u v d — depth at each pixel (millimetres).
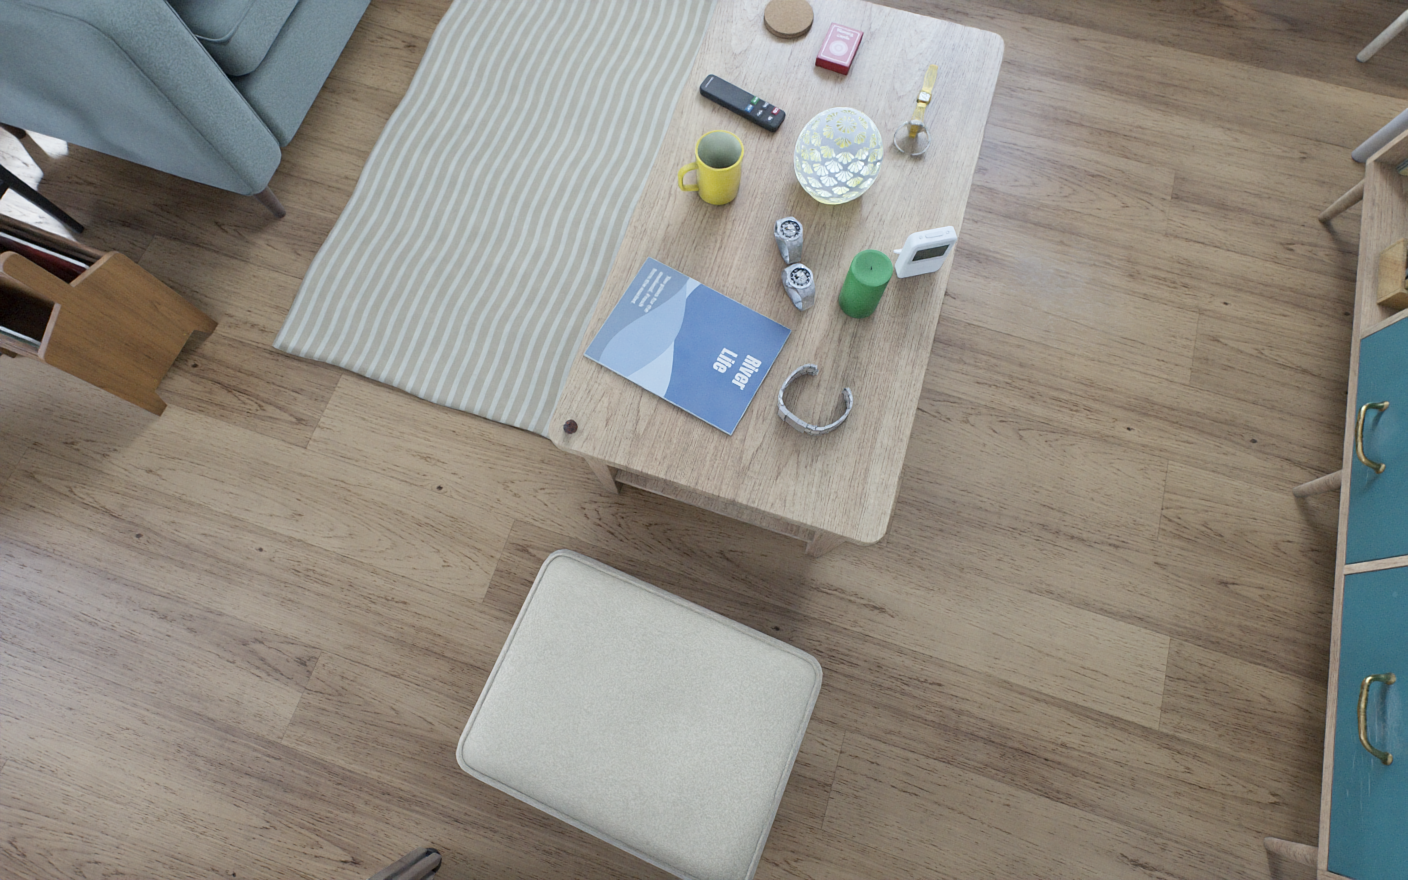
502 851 1356
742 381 1155
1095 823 1361
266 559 1519
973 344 1648
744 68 1343
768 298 1205
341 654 1462
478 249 1723
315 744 1413
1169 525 1523
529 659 1117
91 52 1236
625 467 1128
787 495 1108
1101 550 1510
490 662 1455
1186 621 1466
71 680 1452
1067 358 1636
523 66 1879
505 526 1535
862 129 1142
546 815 1373
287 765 1402
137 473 1575
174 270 1720
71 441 1598
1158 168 1779
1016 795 1376
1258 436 1579
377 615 1483
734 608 1482
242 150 1504
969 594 1486
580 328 1656
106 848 1364
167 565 1517
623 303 1197
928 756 1397
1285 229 1726
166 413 1615
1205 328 1654
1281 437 1577
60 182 1792
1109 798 1373
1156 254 1710
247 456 1585
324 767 1400
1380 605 1234
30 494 1563
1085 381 1619
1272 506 1533
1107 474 1557
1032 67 1871
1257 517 1527
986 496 1545
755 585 1495
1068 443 1578
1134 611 1473
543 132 1818
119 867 1354
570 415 1148
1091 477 1555
